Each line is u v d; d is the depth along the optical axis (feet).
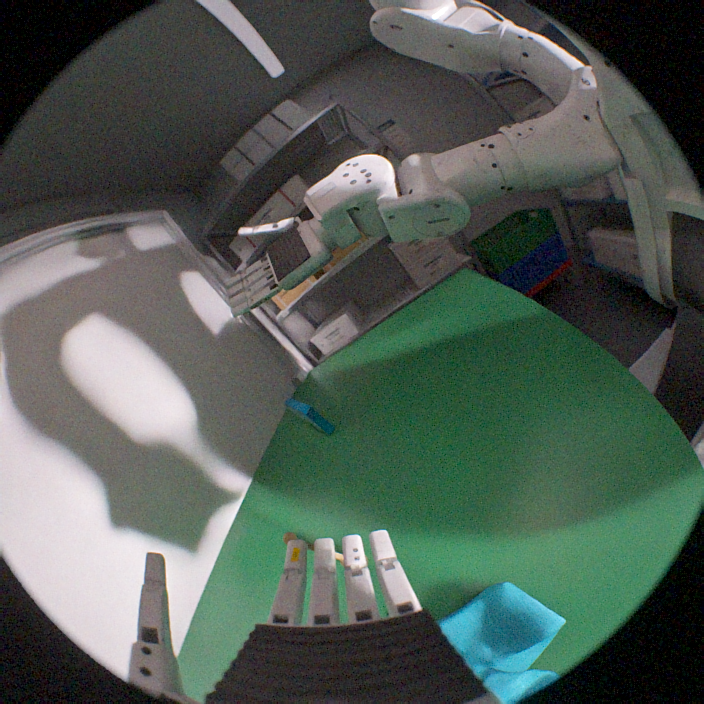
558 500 0.317
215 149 3.659
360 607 0.196
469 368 1.009
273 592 0.583
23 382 0.385
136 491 0.845
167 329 1.676
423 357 1.383
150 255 1.778
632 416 0.241
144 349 1.402
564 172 0.320
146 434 1.124
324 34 1.336
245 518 1.201
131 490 0.820
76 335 0.883
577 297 2.793
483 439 0.678
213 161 4.042
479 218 4.202
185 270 2.156
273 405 2.302
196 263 2.292
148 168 2.553
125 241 1.515
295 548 0.374
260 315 4.573
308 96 3.151
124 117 1.004
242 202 3.947
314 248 0.899
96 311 1.092
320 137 3.361
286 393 2.560
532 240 2.995
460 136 3.233
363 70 2.563
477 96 2.400
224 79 1.700
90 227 1.046
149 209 3.009
